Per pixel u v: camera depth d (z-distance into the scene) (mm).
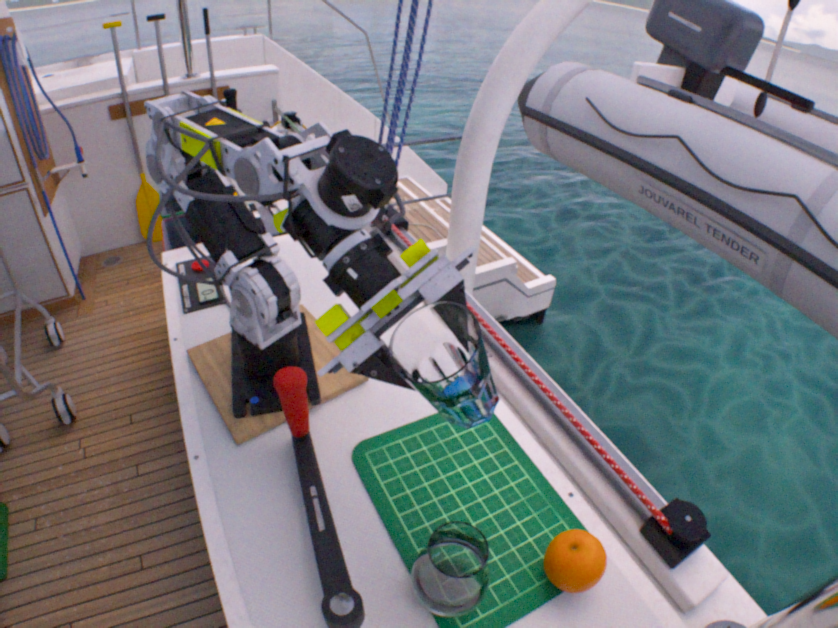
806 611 331
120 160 2311
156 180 603
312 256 480
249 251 614
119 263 2454
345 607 423
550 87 1697
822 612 314
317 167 500
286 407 579
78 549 1226
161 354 1924
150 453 1538
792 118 1802
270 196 428
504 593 487
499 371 788
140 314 2121
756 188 1096
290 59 3210
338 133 406
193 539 1314
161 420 1655
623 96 1470
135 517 1343
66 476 1418
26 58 1536
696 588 499
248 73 2380
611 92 1507
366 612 468
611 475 626
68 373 1791
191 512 1384
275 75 2456
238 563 498
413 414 689
